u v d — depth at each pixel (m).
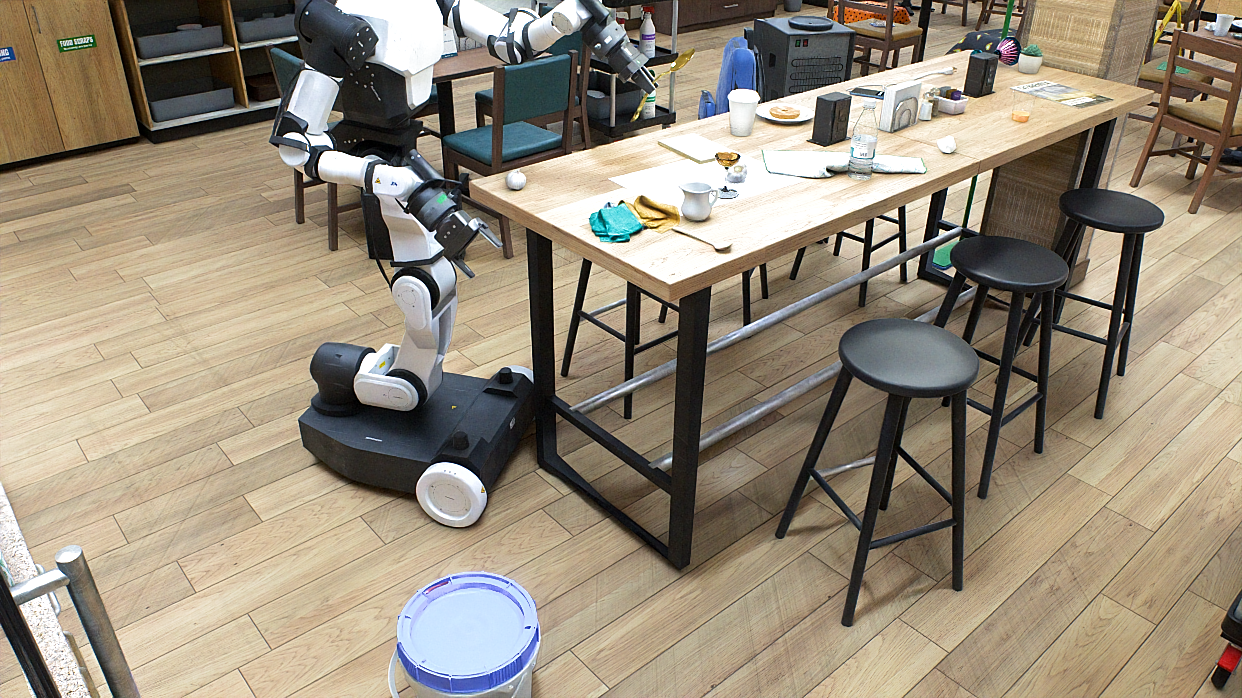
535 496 2.749
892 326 2.280
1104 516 2.687
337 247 4.207
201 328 3.590
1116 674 2.194
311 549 2.543
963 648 2.264
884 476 2.166
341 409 2.795
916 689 2.157
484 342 3.518
